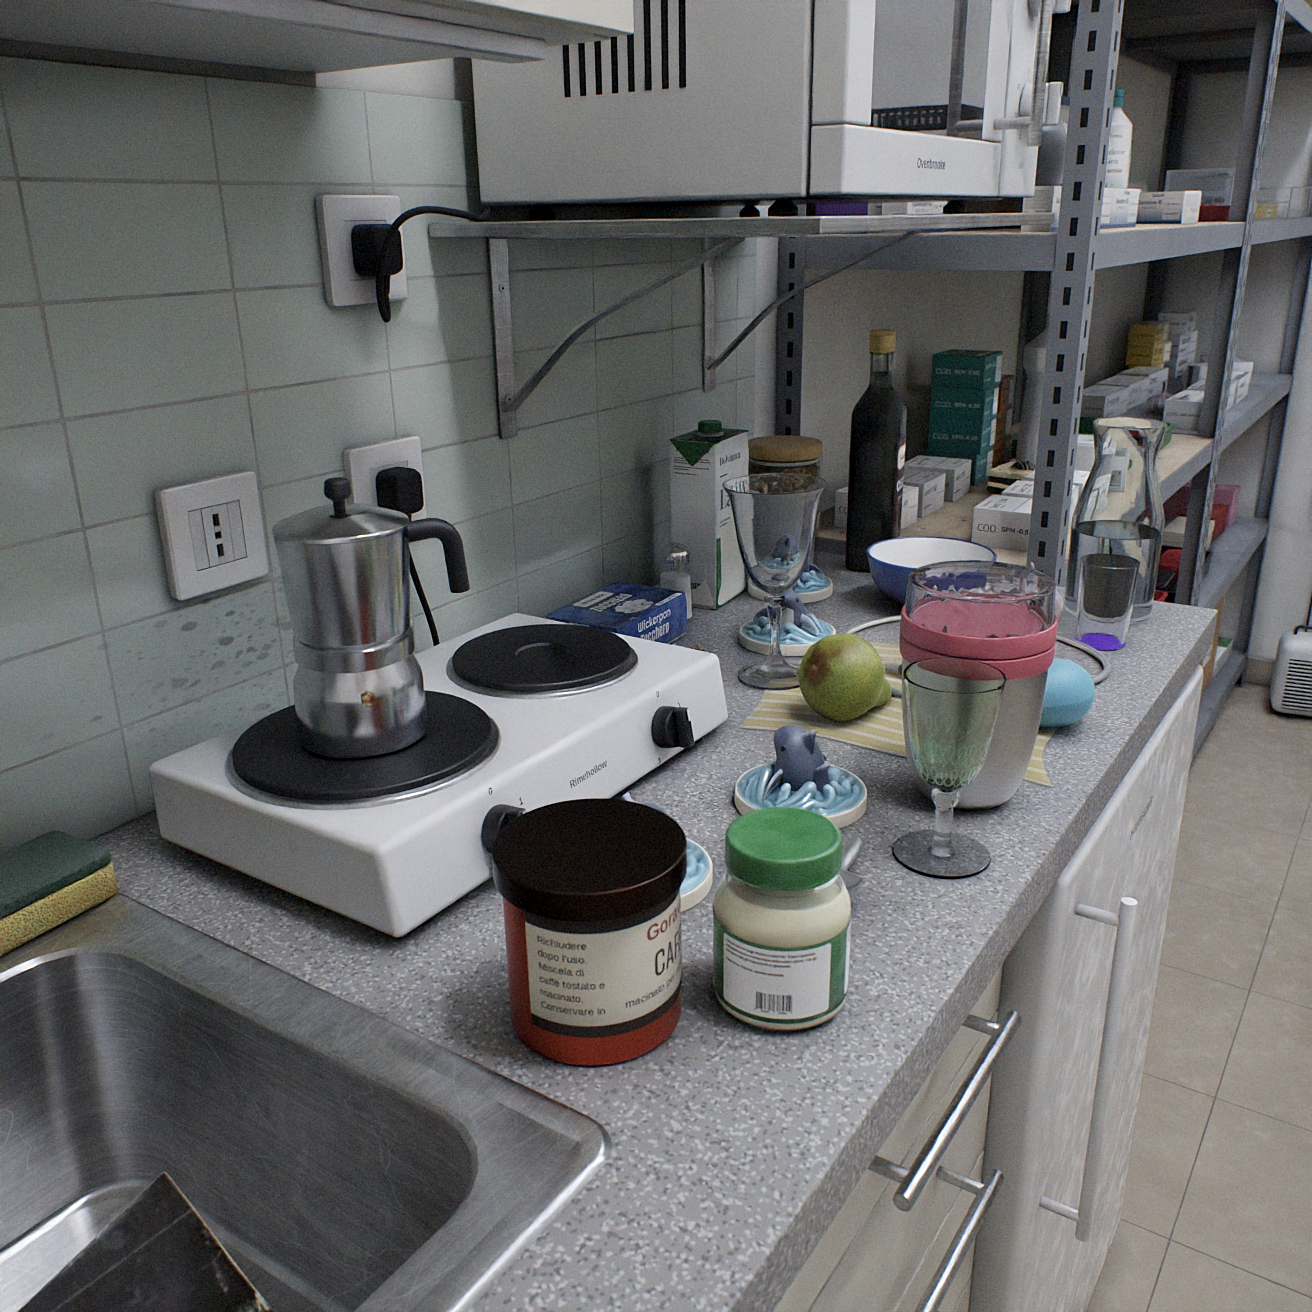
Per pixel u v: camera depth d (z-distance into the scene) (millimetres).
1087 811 916
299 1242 696
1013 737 849
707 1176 554
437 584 1126
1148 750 1119
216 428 894
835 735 1018
